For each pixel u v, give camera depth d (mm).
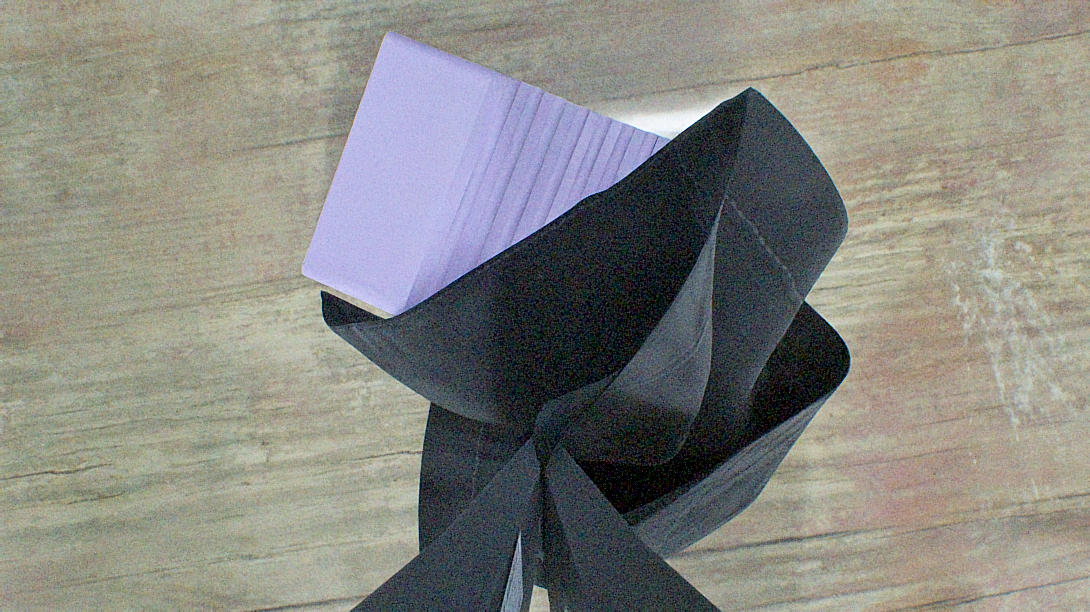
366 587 266
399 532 263
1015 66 240
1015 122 243
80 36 236
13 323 250
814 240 164
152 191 244
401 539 263
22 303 249
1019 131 243
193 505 261
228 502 261
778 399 226
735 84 240
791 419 183
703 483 183
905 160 244
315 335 252
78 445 257
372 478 260
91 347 252
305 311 250
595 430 149
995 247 249
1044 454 260
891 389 256
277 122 241
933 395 257
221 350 252
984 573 267
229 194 244
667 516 192
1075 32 239
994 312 252
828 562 266
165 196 244
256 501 261
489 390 178
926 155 244
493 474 257
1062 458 260
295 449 258
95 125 241
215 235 246
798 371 224
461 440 255
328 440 257
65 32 236
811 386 222
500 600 81
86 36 236
